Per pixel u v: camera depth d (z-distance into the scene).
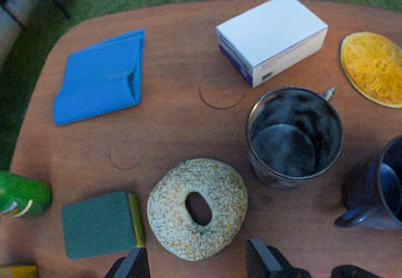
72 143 0.322
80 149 0.316
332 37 0.298
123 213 0.242
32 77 1.475
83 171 0.304
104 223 0.242
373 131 0.248
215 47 0.327
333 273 0.067
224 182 0.229
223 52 0.315
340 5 0.315
